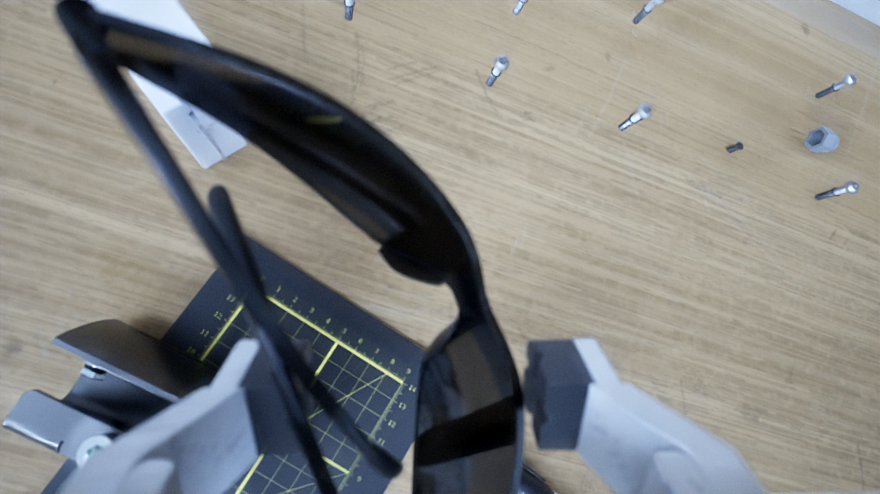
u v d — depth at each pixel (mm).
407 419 234
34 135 222
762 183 324
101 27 58
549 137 290
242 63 70
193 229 65
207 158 229
